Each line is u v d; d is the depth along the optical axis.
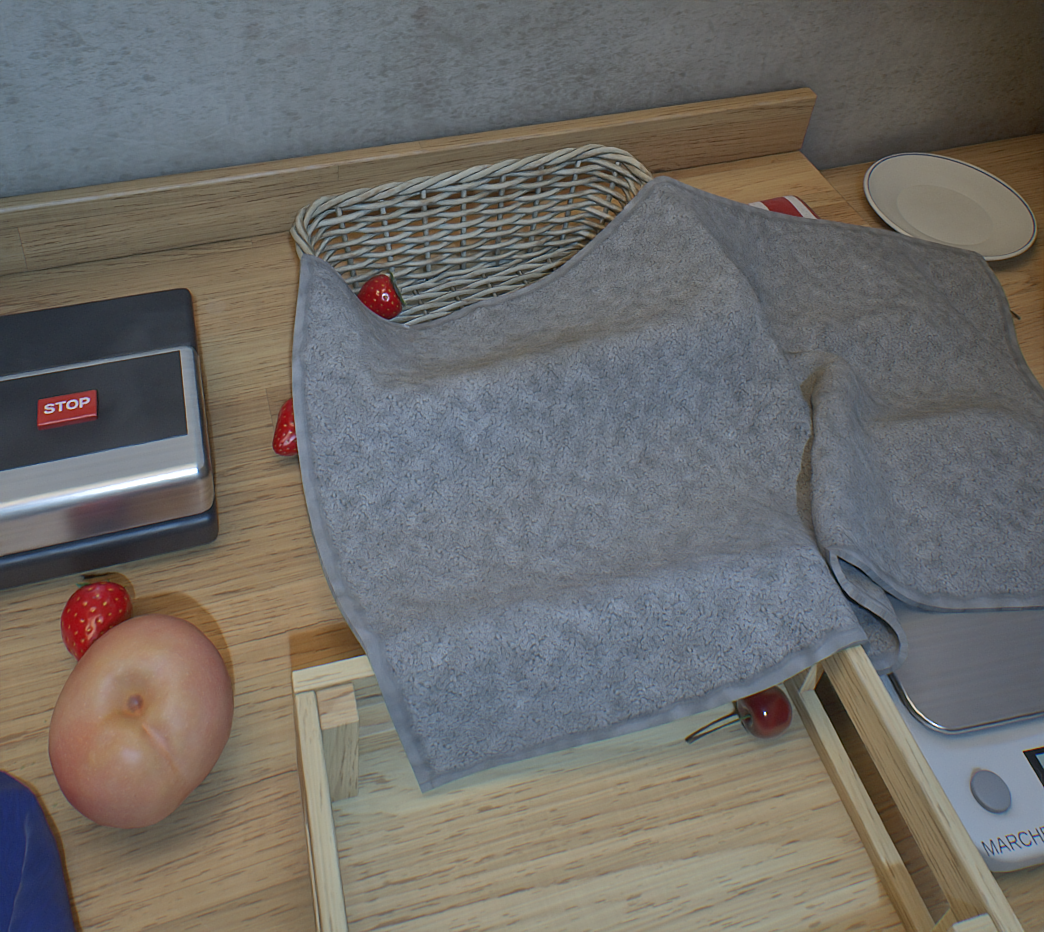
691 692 0.464
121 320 0.622
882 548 0.542
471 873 0.442
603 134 0.835
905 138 0.988
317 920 0.416
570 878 0.443
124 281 0.735
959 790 0.472
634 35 0.812
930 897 0.455
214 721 0.444
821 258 0.782
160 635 0.452
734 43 0.850
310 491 0.531
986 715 0.493
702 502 0.560
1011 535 0.571
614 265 0.688
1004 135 1.034
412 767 0.455
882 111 0.955
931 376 0.702
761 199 0.860
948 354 0.717
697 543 0.520
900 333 0.719
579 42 0.798
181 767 0.432
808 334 0.708
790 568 0.485
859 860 0.455
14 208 0.704
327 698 0.430
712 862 0.451
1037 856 0.455
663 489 0.567
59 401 0.553
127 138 0.721
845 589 0.501
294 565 0.566
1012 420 0.639
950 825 0.403
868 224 0.843
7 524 0.507
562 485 0.556
